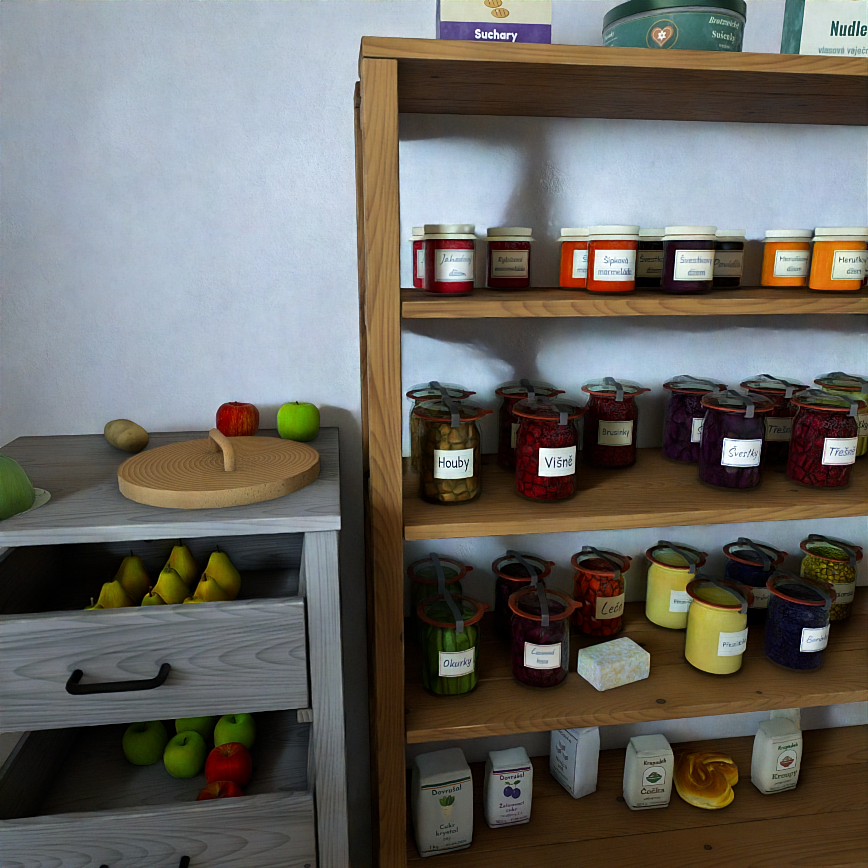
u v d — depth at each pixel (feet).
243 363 4.007
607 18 3.193
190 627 2.795
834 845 4.155
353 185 3.863
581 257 3.648
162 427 4.028
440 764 4.023
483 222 4.006
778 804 4.463
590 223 4.091
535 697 3.687
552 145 3.959
